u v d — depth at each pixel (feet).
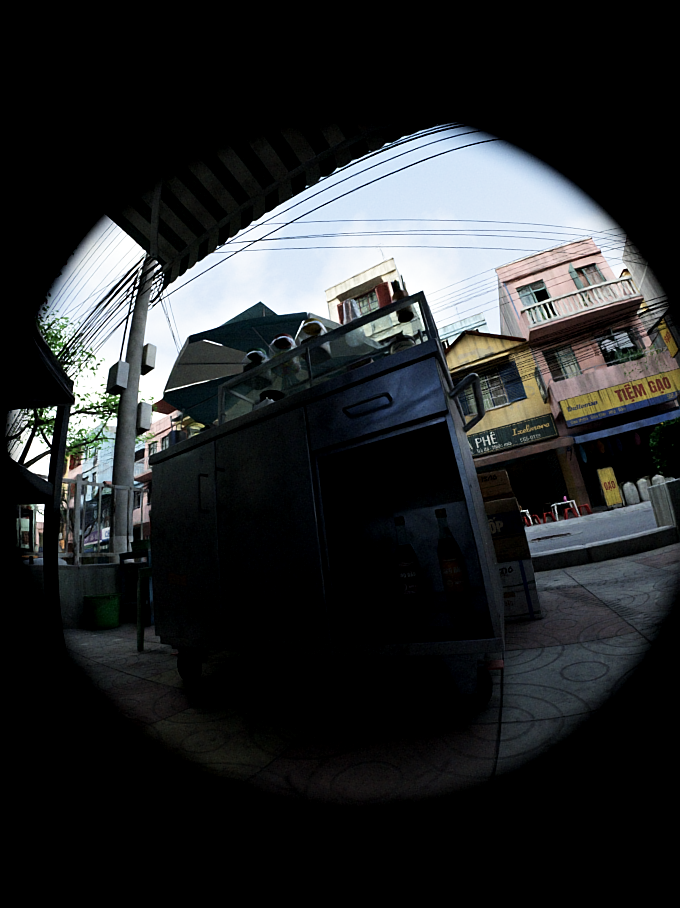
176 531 3.325
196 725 2.134
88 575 7.238
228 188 5.515
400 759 1.556
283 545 2.664
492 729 1.673
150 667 3.669
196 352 7.600
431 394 2.330
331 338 4.404
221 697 2.692
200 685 3.019
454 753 1.519
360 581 2.936
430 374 2.363
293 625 2.481
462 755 1.484
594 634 2.684
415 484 4.281
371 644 2.245
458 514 3.964
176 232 6.174
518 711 1.798
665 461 6.253
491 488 5.010
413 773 1.406
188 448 3.464
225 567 2.912
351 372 2.660
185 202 5.615
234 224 5.898
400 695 2.380
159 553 3.401
